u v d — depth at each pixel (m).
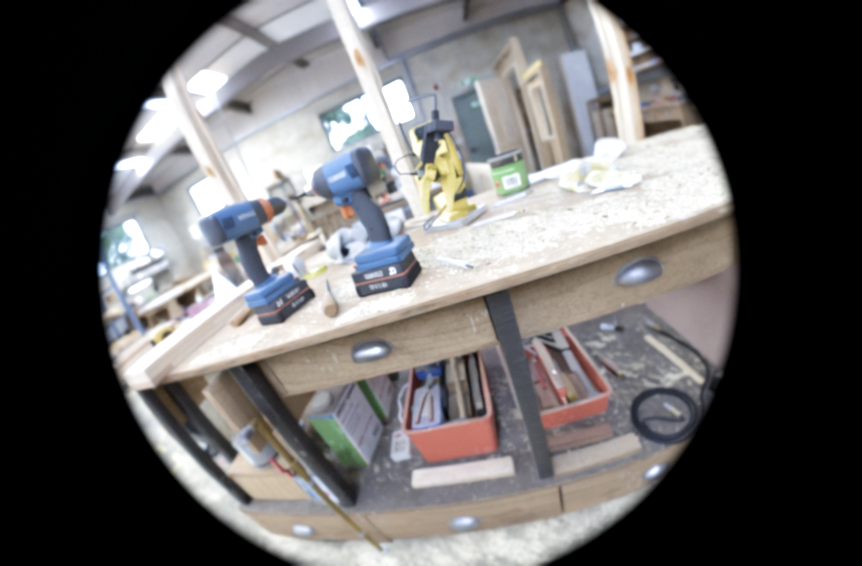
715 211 0.331
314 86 4.972
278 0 2.733
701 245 0.459
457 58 4.668
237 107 4.748
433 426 0.774
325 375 0.625
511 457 0.757
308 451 0.684
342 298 0.561
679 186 0.439
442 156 0.509
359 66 0.923
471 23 4.428
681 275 0.484
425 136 0.451
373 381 1.043
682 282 0.492
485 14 4.351
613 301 0.513
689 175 0.475
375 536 0.810
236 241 0.531
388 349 0.572
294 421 0.678
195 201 6.012
